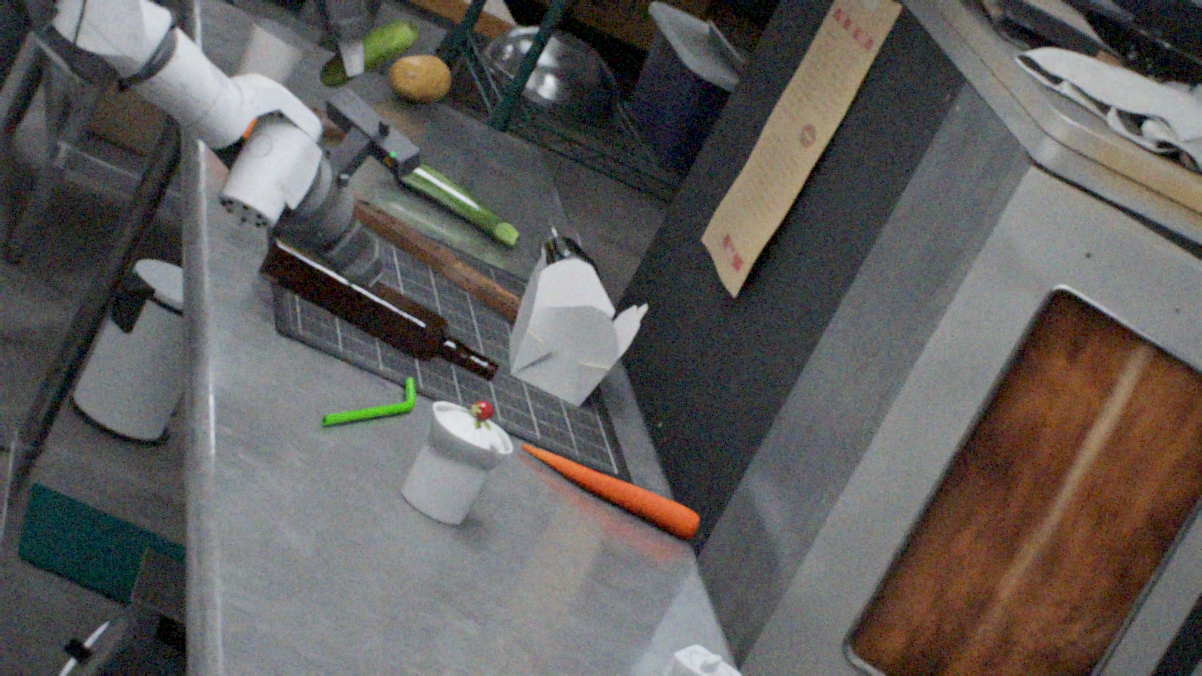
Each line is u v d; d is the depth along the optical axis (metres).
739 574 3.433
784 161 3.847
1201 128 3.219
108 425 5.284
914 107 3.523
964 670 3.240
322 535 2.876
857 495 3.250
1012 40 3.420
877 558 3.250
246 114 3.029
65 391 4.343
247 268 3.470
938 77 3.490
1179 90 3.250
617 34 9.879
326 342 3.367
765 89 4.080
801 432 3.434
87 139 5.815
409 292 3.683
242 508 2.838
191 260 3.431
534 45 4.767
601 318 3.551
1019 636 3.215
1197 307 3.100
